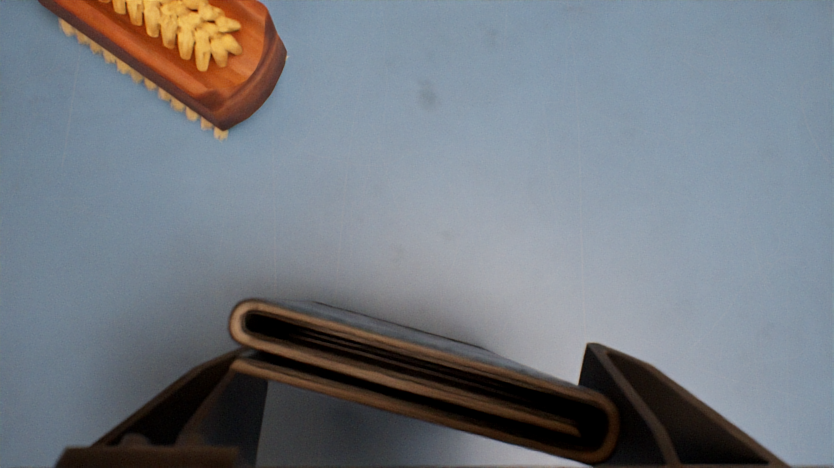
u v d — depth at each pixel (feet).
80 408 0.651
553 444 0.357
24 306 0.660
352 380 0.380
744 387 0.724
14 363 0.651
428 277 0.707
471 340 0.701
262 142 0.711
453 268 0.711
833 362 0.739
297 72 0.727
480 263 0.715
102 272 0.673
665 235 0.742
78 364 0.657
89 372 0.657
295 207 0.704
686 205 0.750
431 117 0.735
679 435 0.386
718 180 0.758
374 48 0.740
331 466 0.667
